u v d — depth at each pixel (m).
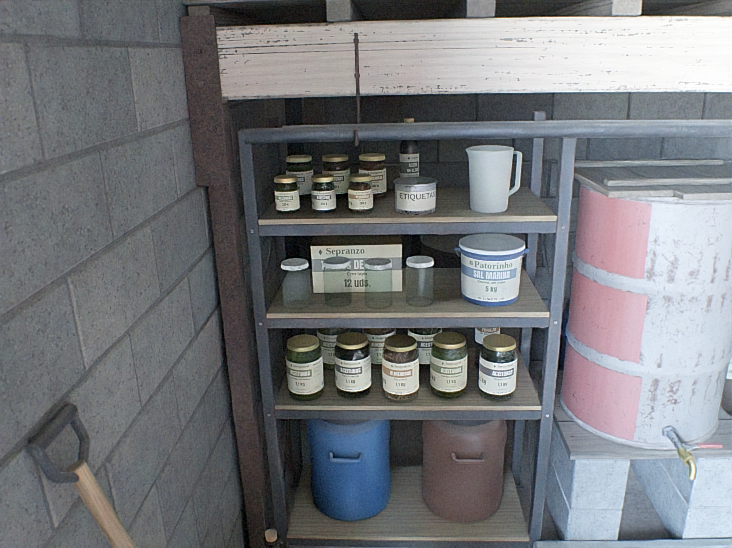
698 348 1.950
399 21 1.624
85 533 1.124
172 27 1.597
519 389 2.142
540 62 1.634
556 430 2.352
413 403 2.078
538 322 1.936
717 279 1.878
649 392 2.018
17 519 0.919
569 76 1.641
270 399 2.080
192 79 1.684
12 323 0.922
